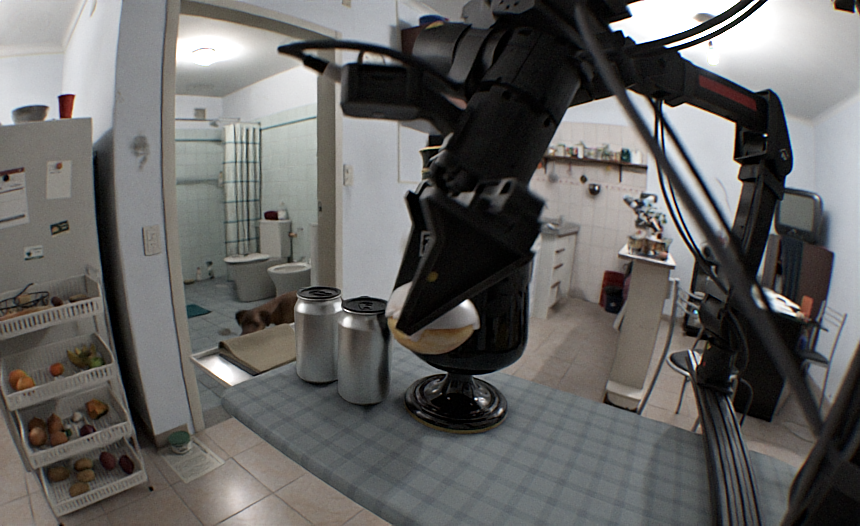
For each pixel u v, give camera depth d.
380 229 2.477
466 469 0.347
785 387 1.701
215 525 1.247
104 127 1.305
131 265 1.407
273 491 1.441
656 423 0.377
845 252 1.136
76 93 1.755
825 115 1.082
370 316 0.427
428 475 0.343
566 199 3.947
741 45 1.178
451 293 0.209
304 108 3.514
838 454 0.052
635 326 1.844
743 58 1.313
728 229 0.094
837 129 0.948
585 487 0.300
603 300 3.856
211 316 3.533
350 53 1.930
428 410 0.427
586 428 0.391
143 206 1.384
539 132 0.186
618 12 0.142
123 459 1.372
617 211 3.539
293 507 1.359
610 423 0.393
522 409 0.443
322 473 0.359
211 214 4.859
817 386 1.466
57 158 1.120
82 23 1.594
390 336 0.444
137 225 1.386
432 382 0.487
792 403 1.482
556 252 3.285
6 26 1.469
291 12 1.581
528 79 0.175
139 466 1.373
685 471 0.285
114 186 1.284
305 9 1.630
